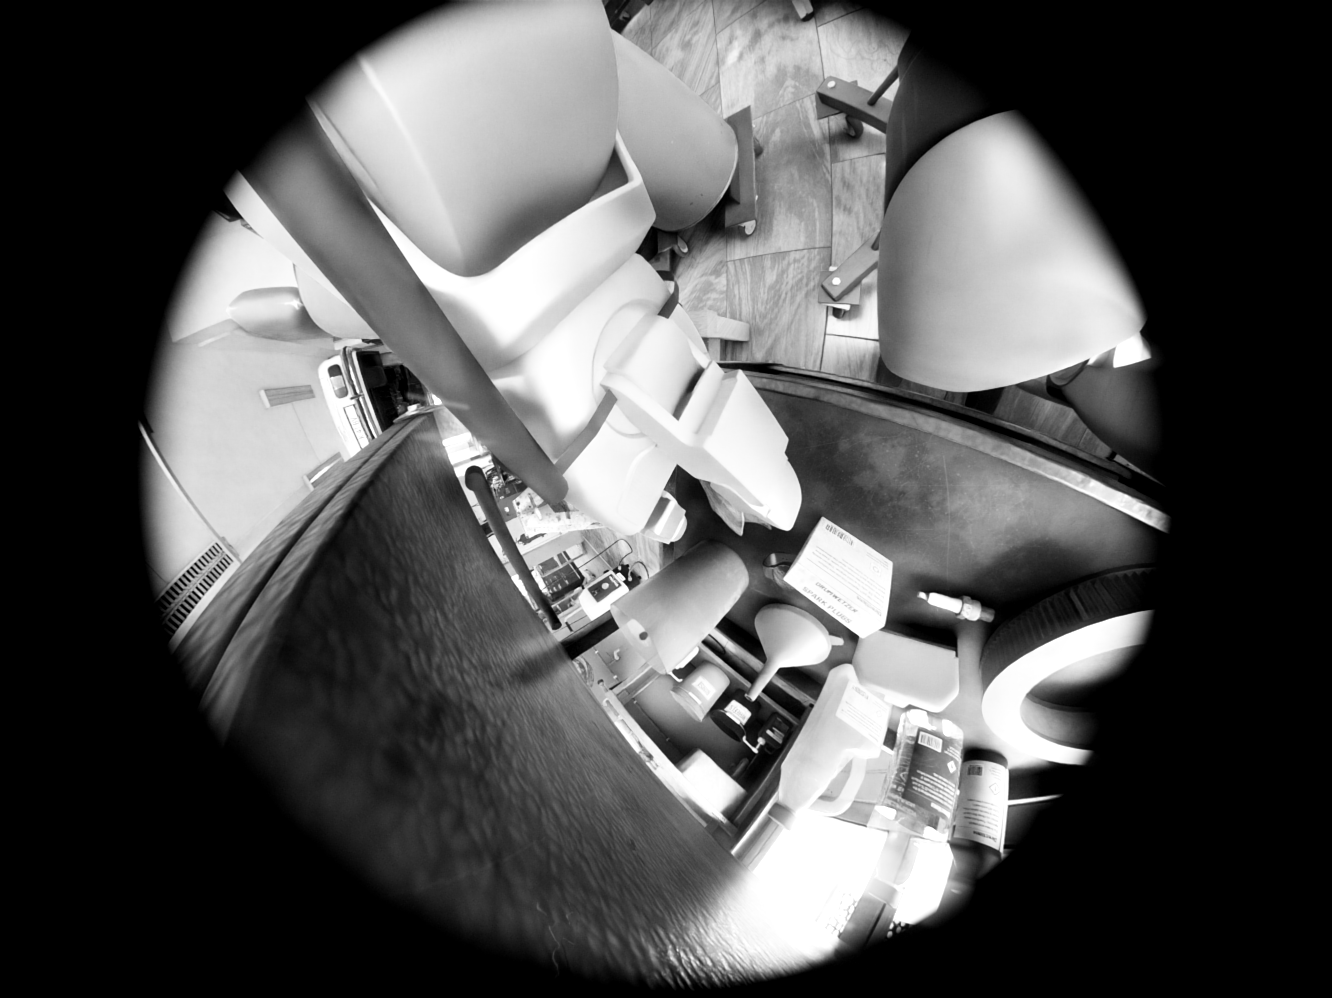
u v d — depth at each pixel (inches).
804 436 8.82
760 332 25.64
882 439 6.40
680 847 2.30
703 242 24.86
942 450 4.84
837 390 6.32
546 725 2.98
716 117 8.90
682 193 14.31
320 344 79.19
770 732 35.06
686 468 2.99
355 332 6.62
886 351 3.91
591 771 2.89
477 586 4.45
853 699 7.60
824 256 16.20
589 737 4.62
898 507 6.48
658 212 16.65
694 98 7.14
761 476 2.63
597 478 2.42
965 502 4.49
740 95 9.85
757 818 16.79
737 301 25.92
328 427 102.20
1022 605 2.84
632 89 5.43
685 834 3.25
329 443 101.49
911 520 6.16
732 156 11.83
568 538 126.98
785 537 11.14
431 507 3.65
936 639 5.35
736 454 2.34
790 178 13.66
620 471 2.67
